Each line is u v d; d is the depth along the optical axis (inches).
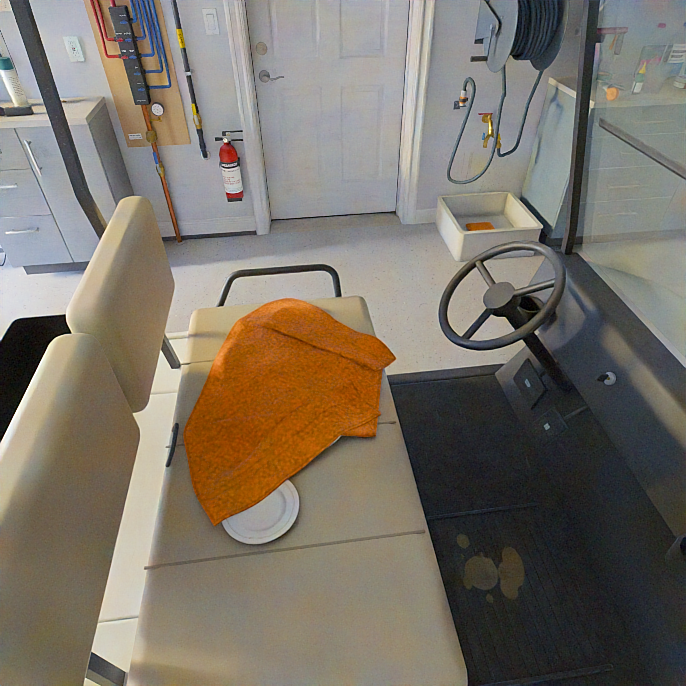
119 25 93.68
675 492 41.74
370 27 107.19
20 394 46.35
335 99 115.95
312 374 50.12
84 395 30.20
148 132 107.01
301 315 57.30
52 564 24.84
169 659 31.47
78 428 29.01
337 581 35.07
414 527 38.11
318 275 114.73
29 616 22.51
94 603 28.96
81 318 34.89
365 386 49.22
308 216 135.07
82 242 109.29
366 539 37.37
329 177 128.47
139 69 98.92
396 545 37.03
